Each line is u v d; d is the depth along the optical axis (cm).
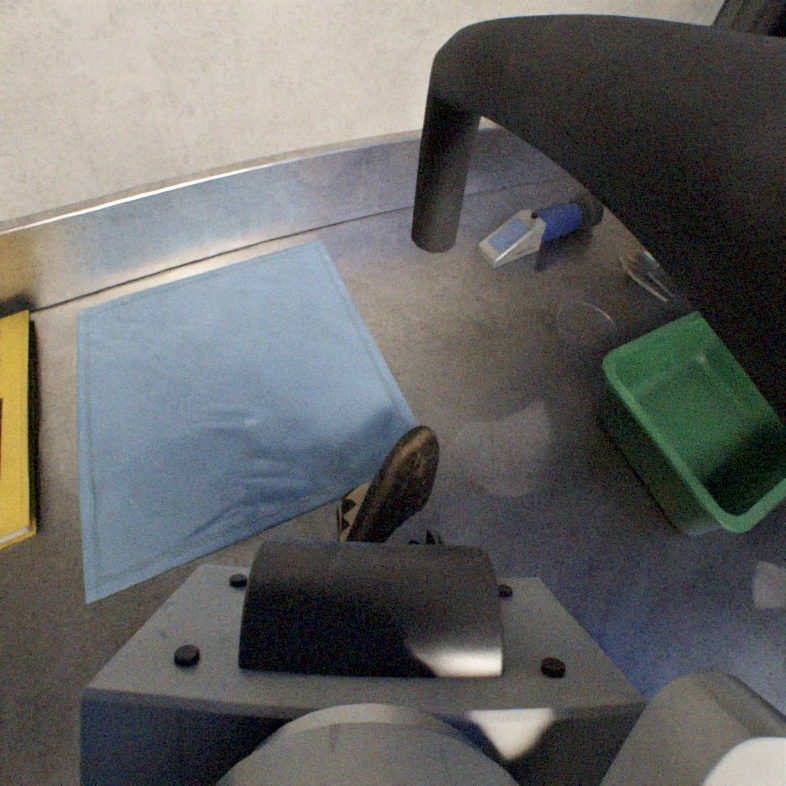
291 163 42.4
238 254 45.9
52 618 25.3
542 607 13.4
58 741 22.0
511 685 9.5
